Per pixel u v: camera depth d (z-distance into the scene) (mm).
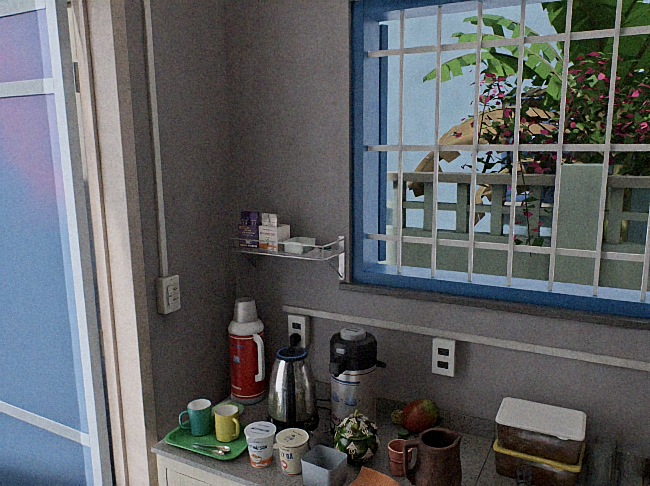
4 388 2071
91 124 1632
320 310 2007
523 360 1689
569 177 2812
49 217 1755
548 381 1664
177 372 1923
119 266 1702
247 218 1969
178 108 1826
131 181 1648
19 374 2002
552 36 1549
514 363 1704
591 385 1607
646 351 1522
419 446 1438
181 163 1859
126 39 1591
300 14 1847
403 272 1897
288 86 1917
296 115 1921
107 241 1708
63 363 1855
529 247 1677
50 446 1982
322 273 1982
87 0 1572
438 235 3254
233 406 1808
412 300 1832
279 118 1957
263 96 1973
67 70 1618
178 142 1838
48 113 1670
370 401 1757
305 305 2042
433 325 1811
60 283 1786
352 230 1917
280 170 1992
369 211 1932
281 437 1589
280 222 2031
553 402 1668
